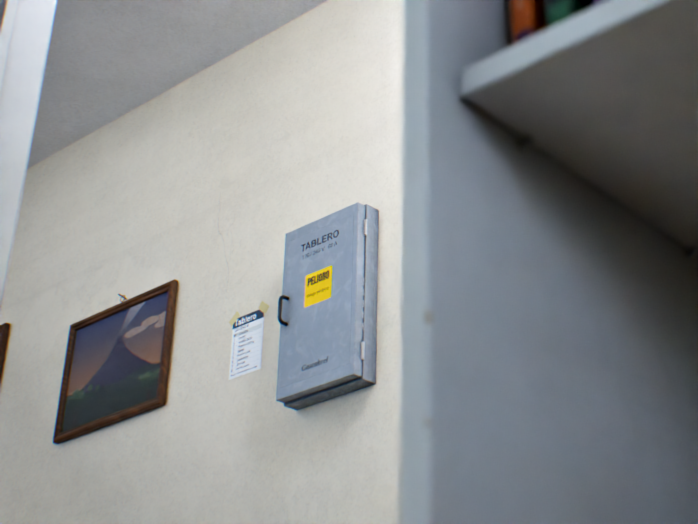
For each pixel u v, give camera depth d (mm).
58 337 3390
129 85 3507
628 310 649
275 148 3103
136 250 3316
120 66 3428
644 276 676
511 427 531
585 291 620
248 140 3189
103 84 3498
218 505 2725
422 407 494
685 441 650
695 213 690
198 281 3089
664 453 628
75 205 3606
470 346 528
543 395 559
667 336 674
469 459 501
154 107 3542
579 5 605
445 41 594
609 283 642
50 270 3553
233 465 2745
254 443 2730
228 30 3304
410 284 525
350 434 2557
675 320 688
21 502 3197
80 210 3577
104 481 3013
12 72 1765
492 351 539
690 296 713
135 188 3439
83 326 3306
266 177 3080
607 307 632
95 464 3062
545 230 609
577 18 556
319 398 2626
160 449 2926
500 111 596
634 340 643
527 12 623
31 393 3366
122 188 3481
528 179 612
